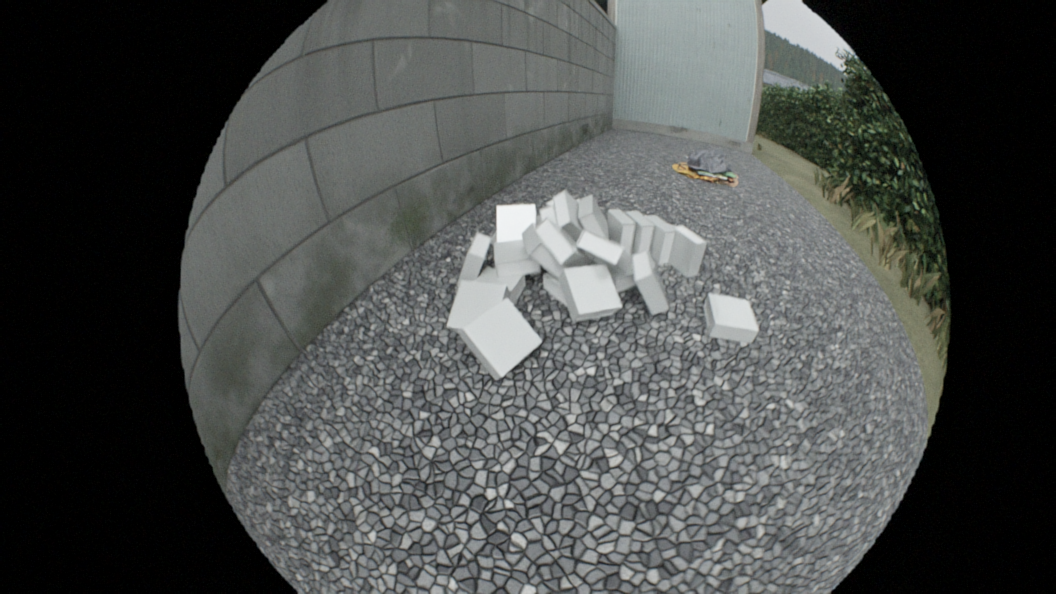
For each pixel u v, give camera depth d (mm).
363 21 287
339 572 178
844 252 827
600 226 618
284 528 187
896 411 302
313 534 206
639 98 2551
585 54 1542
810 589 131
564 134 1589
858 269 733
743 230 865
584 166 1398
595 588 218
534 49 974
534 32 917
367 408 376
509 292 514
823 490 255
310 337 465
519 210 636
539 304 564
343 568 186
